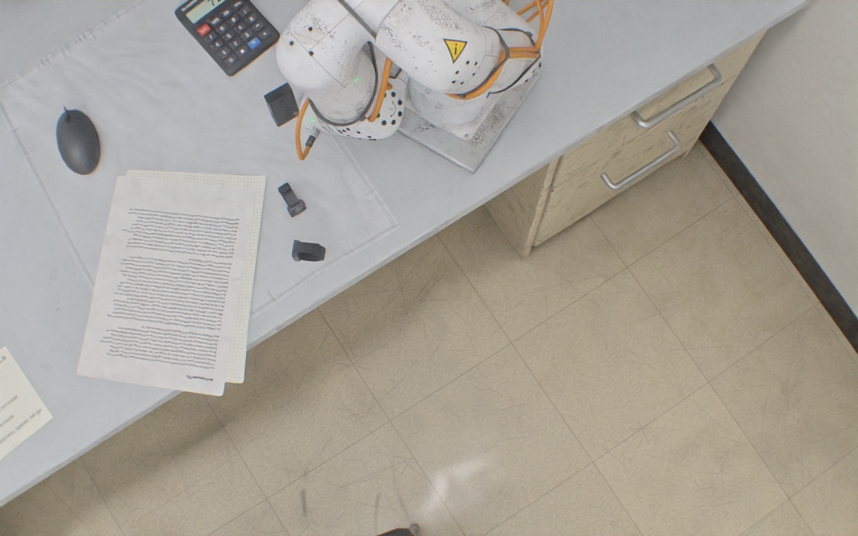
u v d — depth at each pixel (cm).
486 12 109.4
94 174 136.7
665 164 214.7
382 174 136.2
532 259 209.5
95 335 130.7
